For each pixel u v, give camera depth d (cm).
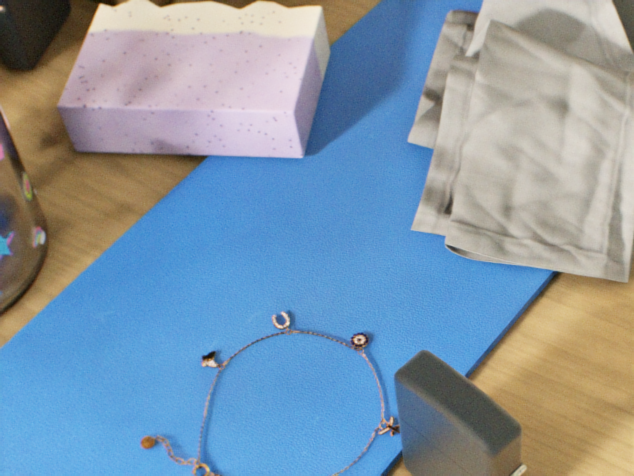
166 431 40.1
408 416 36.5
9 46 48.0
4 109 48.2
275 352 41.8
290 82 45.1
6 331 42.6
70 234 44.9
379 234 44.5
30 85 48.9
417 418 36.1
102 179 46.3
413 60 49.2
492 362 42.2
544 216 44.4
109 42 46.8
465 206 43.9
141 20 47.4
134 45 46.6
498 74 44.9
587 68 45.4
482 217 43.9
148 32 47.0
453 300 43.0
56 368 41.3
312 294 43.1
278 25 46.9
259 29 46.8
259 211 45.0
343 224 44.7
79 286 43.1
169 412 40.5
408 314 42.7
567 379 41.9
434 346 42.0
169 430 40.1
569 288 43.9
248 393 40.9
